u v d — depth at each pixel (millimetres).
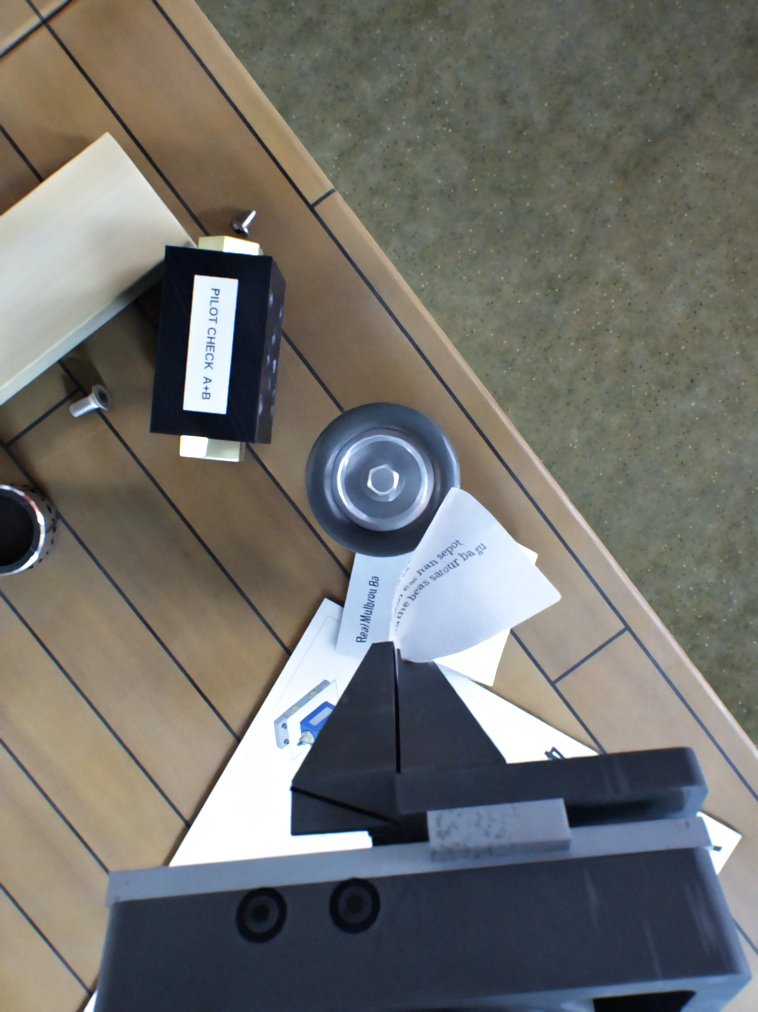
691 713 349
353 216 336
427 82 1205
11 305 320
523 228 1220
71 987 355
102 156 317
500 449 342
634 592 346
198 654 346
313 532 343
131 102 331
